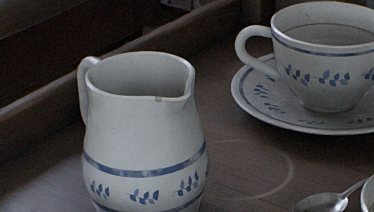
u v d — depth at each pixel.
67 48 2.226
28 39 2.098
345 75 0.645
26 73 2.133
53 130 0.652
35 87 2.279
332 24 0.710
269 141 0.656
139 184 0.522
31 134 0.633
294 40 0.638
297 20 0.700
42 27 2.125
